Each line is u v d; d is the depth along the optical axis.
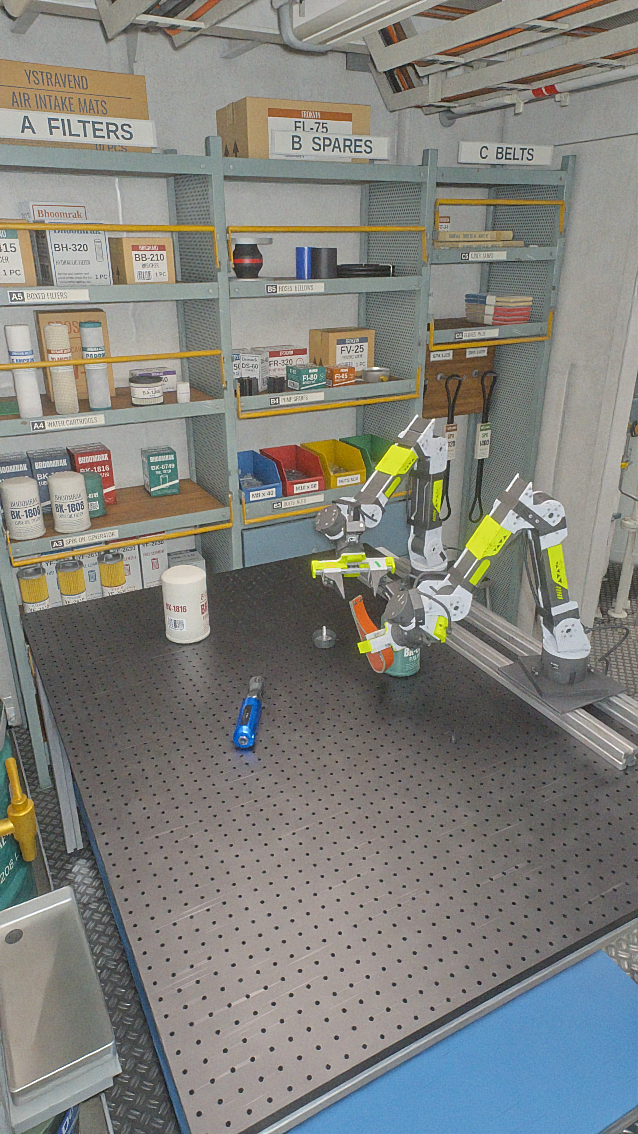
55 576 2.533
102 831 1.237
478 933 1.056
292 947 1.036
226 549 2.631
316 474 2.665
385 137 2.265
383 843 1.209
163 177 2.366
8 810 1.174
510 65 1.930
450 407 2.979
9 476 2.337
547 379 2.945
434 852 1.192
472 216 2.987
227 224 2.546
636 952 1.947
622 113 2.453
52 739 2.064
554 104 2.680
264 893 1.119
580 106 2.587
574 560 3.002
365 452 2.723
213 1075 0.884
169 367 2.625
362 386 2.540
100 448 2.476
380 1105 1.391
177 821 1.256
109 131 1.916
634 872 1.158
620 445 2.766
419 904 1.101
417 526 1.862
